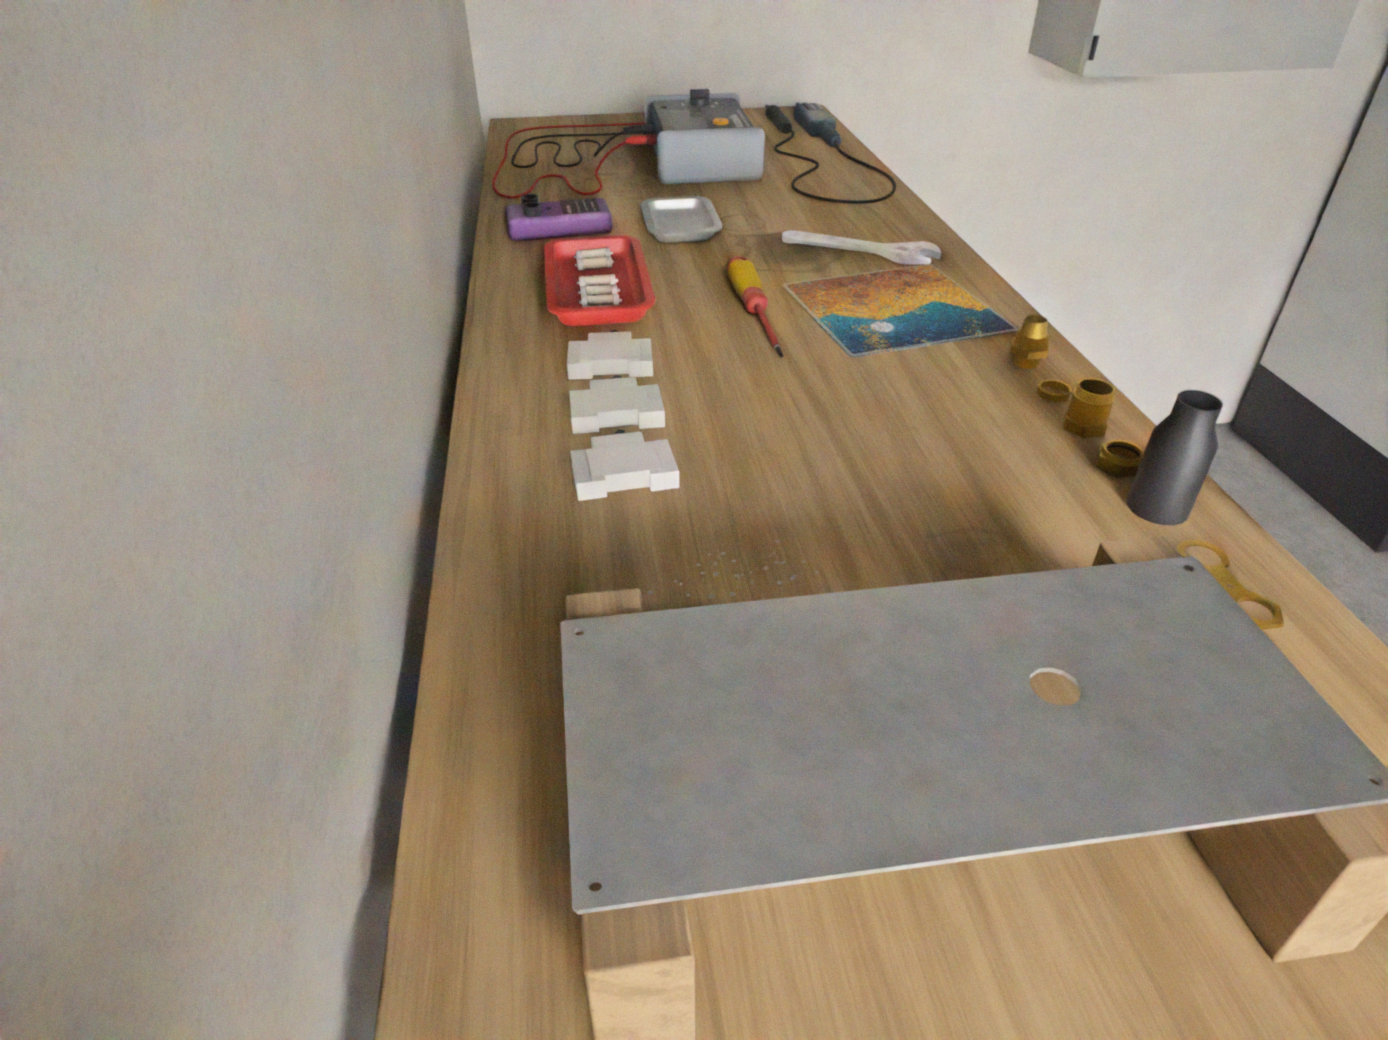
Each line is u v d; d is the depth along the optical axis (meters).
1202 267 2.175
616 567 0.677
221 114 0.387
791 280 1.097
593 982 0.355
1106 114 1.915
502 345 0.965
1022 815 0.401
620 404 0.832
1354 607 1.901
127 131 0.301
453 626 0.628
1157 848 0.491
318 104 0.549
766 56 1.752
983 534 0.706
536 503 0.741
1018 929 0.455
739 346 0.960
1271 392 2.306
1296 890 0.420
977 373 0.911
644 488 0.757
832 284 1.081
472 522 0.722
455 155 1.258
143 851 0.270
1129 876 0.478
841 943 0.450
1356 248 2.020
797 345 0.961
